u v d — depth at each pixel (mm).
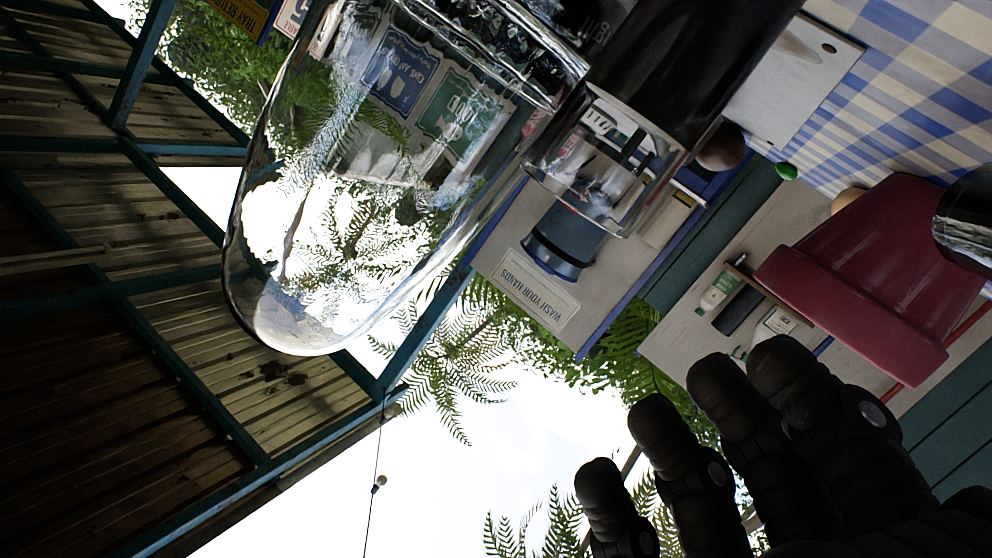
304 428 2677
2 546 1741
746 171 2114
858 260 406
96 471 2040
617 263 2262
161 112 4431
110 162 3562
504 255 2454
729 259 2089
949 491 1941
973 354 1885
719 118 550
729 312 2011
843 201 554
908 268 390
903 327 385
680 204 2034
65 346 2378
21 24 4403
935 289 387
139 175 3624
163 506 2062
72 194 3155
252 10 2896
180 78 4603
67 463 2036
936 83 262
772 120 519
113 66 4670
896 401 1915
